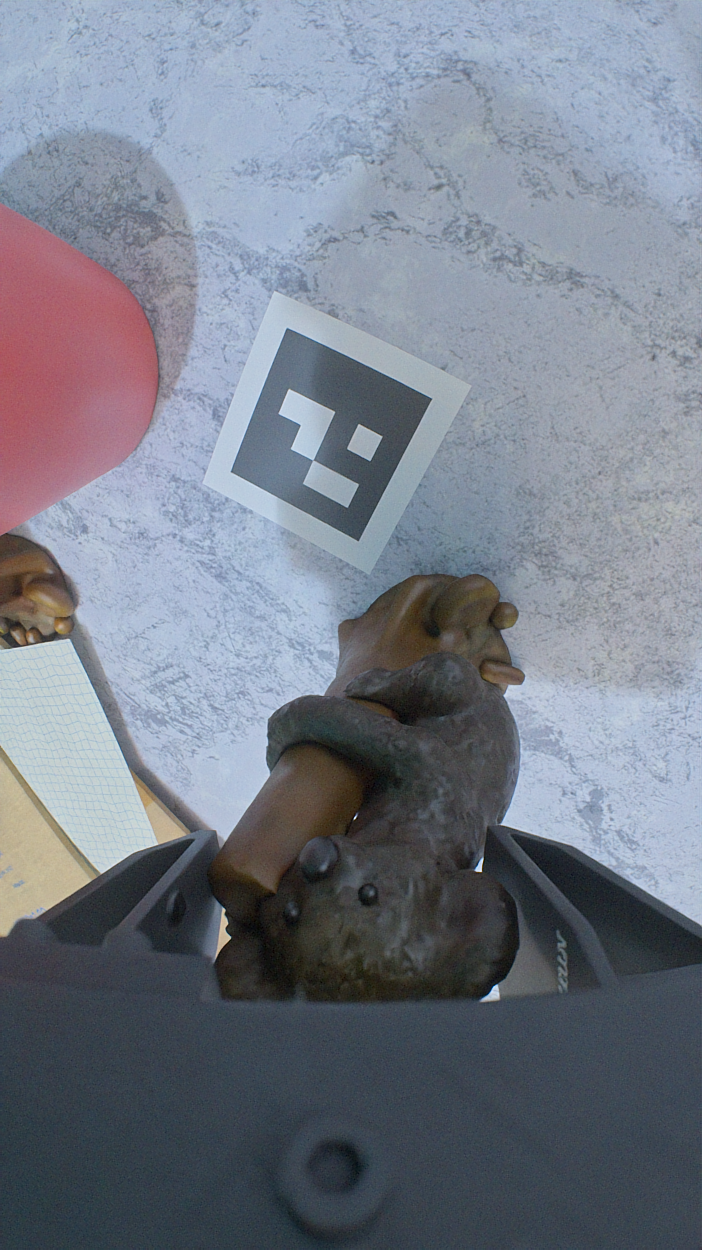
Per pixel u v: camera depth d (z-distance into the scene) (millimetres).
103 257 153
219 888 84
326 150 124
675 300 116
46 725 237
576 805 183
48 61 128
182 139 132
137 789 233
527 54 100
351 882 73
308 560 176
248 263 143
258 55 116
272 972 73
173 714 222
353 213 130
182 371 162
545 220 118
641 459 135
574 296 124
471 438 146
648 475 136
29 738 246
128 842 247
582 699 167
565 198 114
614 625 155
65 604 203
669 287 115
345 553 171
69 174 144
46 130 139
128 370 141
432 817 92
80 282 118
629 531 143
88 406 125
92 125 135
